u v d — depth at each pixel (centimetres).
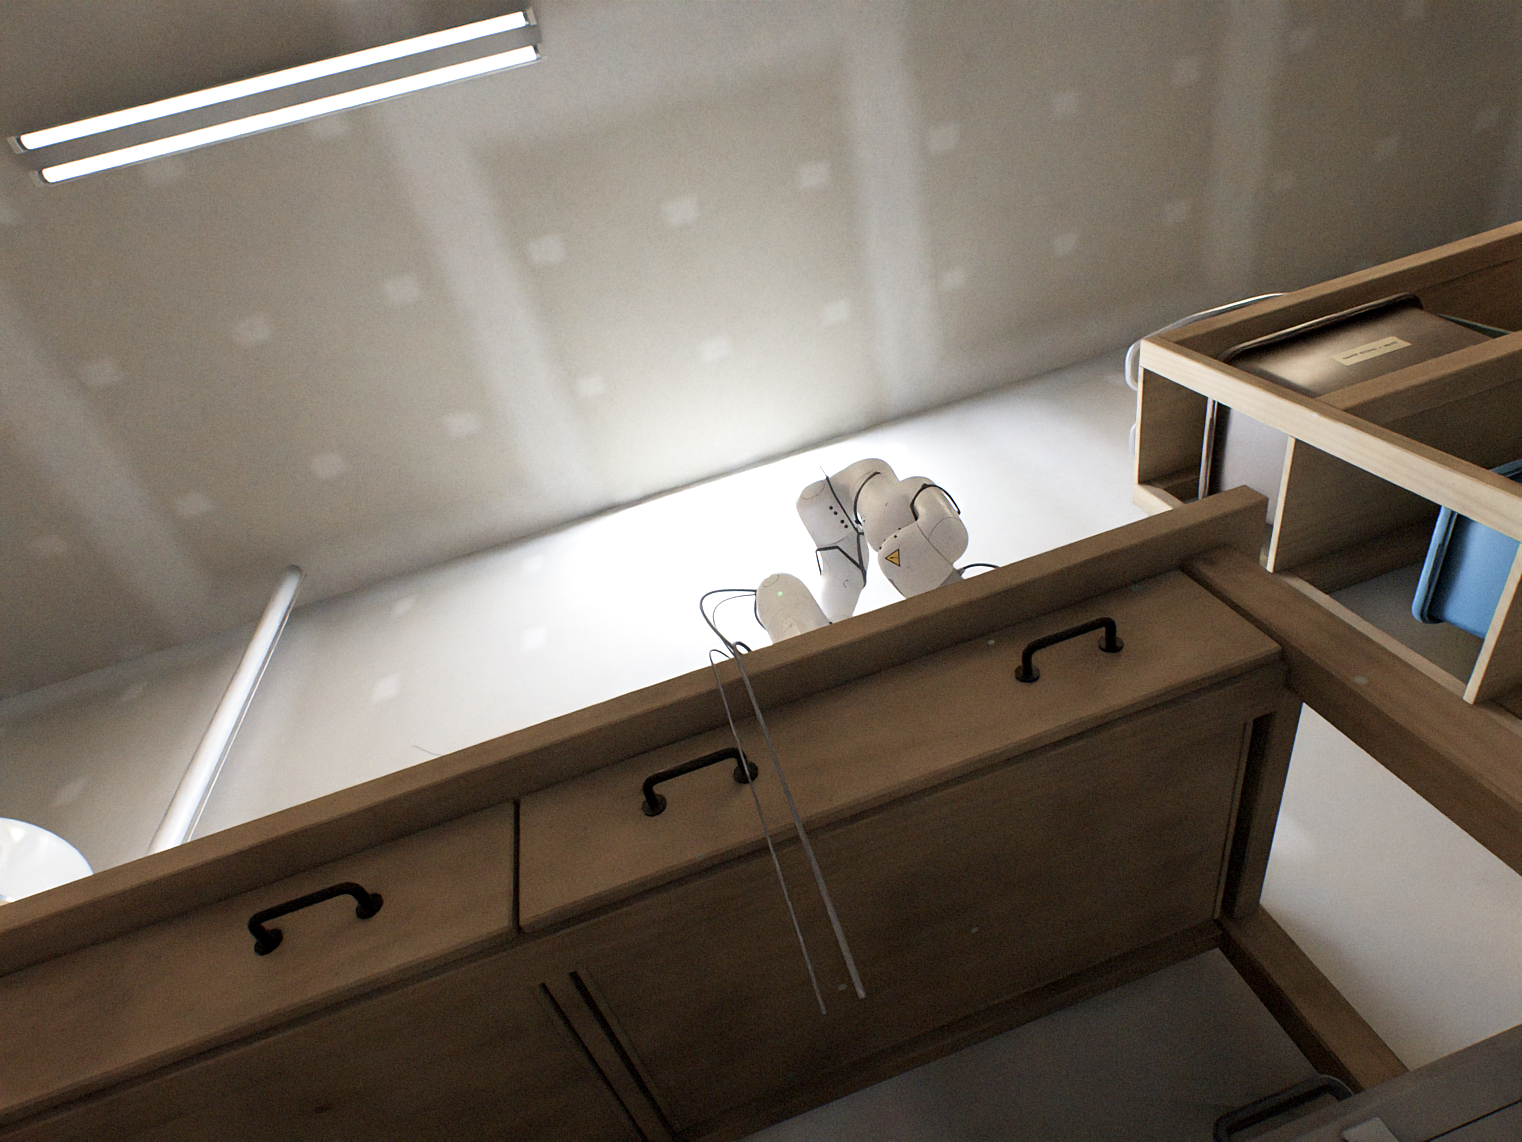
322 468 242.4
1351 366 166.3
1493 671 129.7
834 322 259.8
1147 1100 104.1
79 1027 73.3
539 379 245.4
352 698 213.9
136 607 249.2
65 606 243.7
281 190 205.8
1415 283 190.5
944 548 104.5
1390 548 167.6
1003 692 82.9
